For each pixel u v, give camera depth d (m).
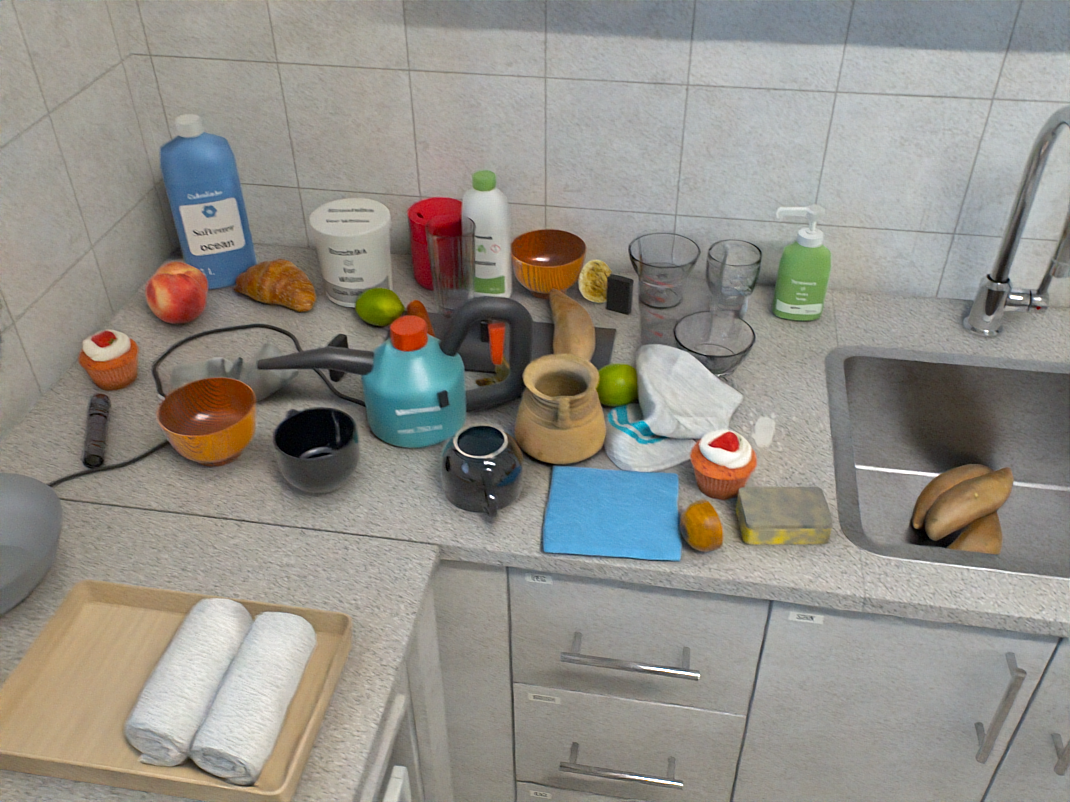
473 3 1.389
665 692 1.249
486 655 1.267
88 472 1.232
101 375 1.345
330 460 1.154
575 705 1.298
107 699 0.977
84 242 1.454
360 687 0.987
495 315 1.218
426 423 1.238
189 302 1.449
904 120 1.384
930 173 1.423
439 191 1.576
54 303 1.400
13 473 1.128
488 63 1.437
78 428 1.306
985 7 1.281
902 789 1.283
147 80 1.549
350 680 0.994
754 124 1.423
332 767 0.920
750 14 1.334
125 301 1.574
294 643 0.961
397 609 1.063
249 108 1.547
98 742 0.940
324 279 1.519
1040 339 1.434
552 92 1.446
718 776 1.338
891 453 1.501
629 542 1.120
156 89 1.555
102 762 0.924
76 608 1.052
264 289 1.504
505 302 1.218
